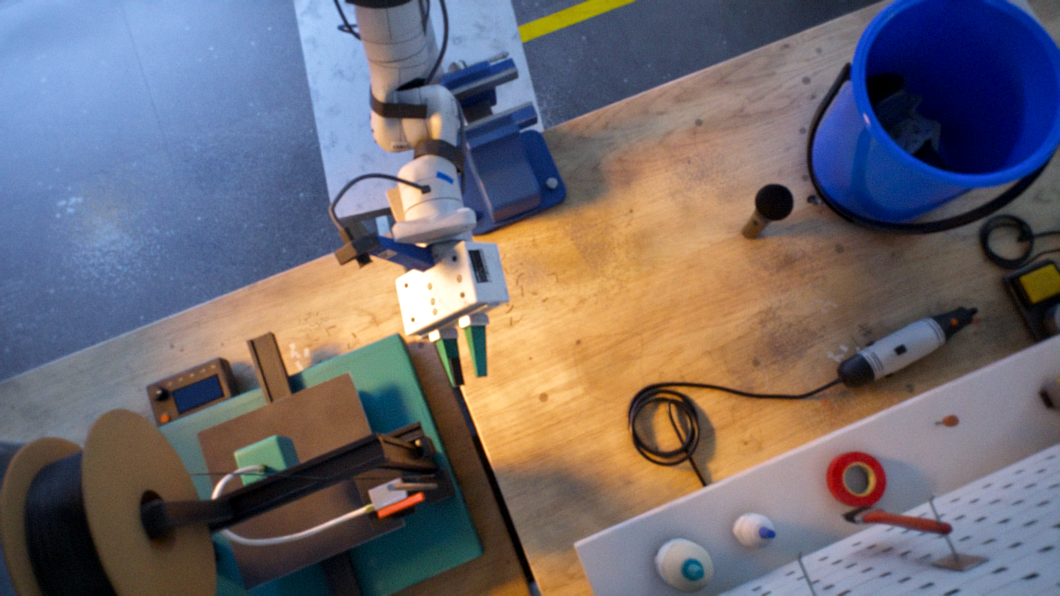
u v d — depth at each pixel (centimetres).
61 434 130.3
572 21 233.2
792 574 81.8
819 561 82.5
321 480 79.2
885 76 118.5
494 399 119.2
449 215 88.3
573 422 118.4
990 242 124.2
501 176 119.2
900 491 93.7
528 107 116.2
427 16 122.1
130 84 229.5
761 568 91.9
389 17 86.7
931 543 71.6
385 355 125.8
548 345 121.0
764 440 117.7
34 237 219.5
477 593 124.5
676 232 124.9
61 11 234.9
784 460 94.5
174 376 127.3
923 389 119.2
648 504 115.8
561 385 119.7
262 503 79.1
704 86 130.3
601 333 121.4
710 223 125.1
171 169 223.7
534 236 124.8
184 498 74.2
